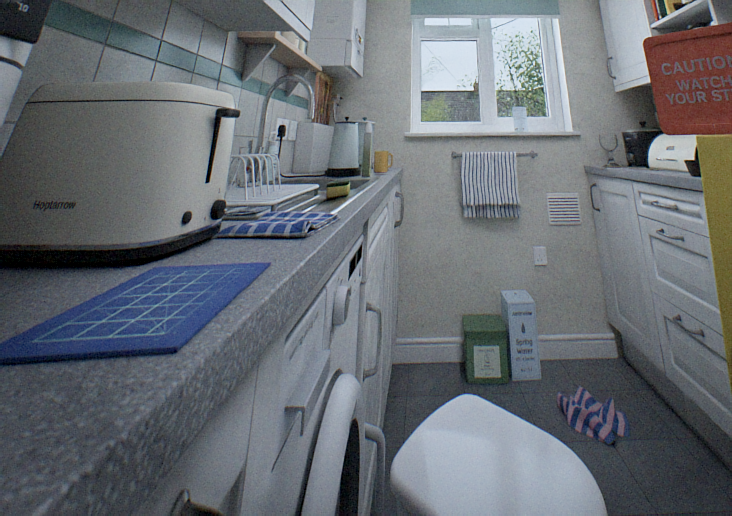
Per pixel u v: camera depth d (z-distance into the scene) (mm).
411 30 2578
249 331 278
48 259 388
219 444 258
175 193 434
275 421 355
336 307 616
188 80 1007
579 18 2643
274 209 705
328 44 2019
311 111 1316
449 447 809
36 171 421
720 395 1256
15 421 169
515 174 2202
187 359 218
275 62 1595
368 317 969
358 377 838
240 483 290
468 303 2040
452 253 2120
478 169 2196
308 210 761
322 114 2075
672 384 1583
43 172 420
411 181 2245
